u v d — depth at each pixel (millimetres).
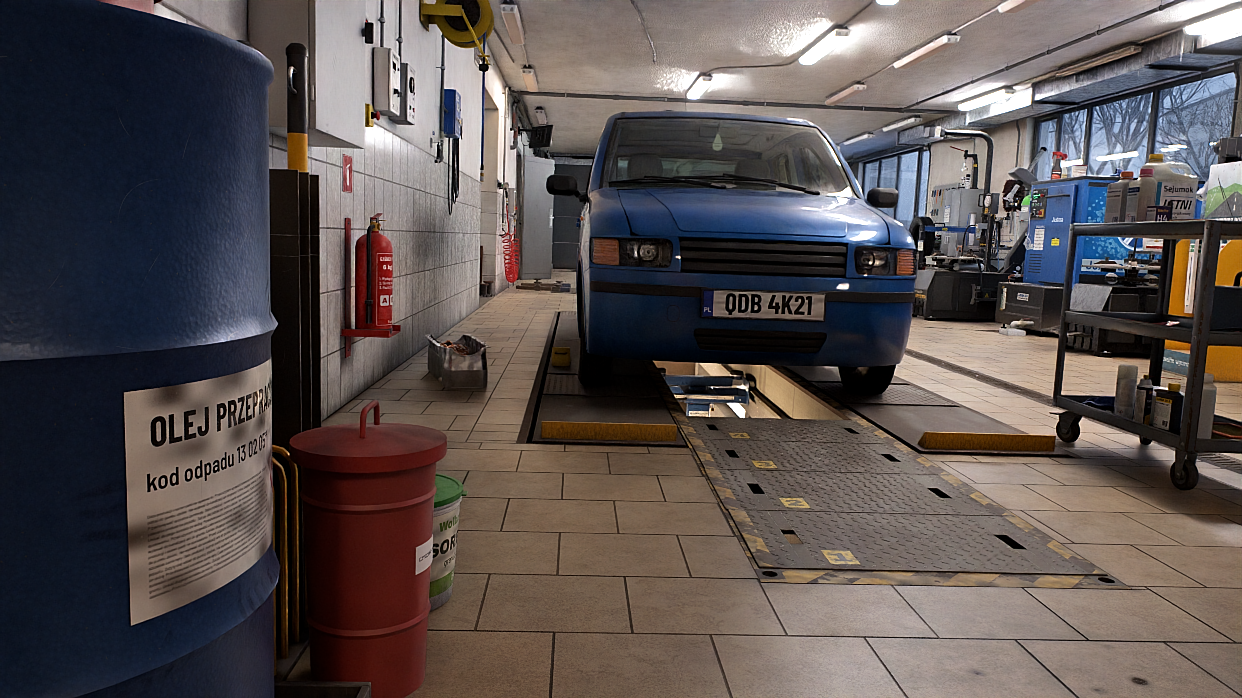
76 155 714
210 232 832
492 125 10333
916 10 7034
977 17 7176
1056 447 3423
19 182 688
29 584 724
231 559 893
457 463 2856
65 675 750
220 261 849
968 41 8006
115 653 779
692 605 1810
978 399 4473
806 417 4562
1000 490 2774
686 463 2965
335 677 1373
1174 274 5895
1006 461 3164
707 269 3757
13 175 685
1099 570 2084
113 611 774
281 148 2838
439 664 1523
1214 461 3290
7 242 688
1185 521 2519
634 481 2721
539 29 8162
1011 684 1529
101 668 771
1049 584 1998
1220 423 3046
